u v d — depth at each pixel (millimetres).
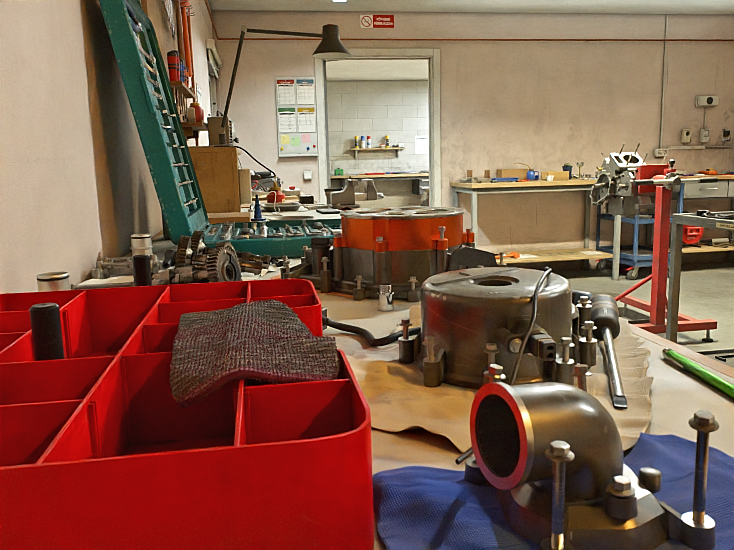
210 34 5290
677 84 6316
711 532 339
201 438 488
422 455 458
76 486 297
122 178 1584
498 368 403
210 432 489
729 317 4455
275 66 5703
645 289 5453
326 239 1061
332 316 880
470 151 6100
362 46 5792
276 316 573
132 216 1682
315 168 5900
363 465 328
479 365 583
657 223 3735
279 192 3078
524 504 360
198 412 485
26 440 379
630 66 6212
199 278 1006
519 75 6057
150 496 303
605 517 339
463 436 470
